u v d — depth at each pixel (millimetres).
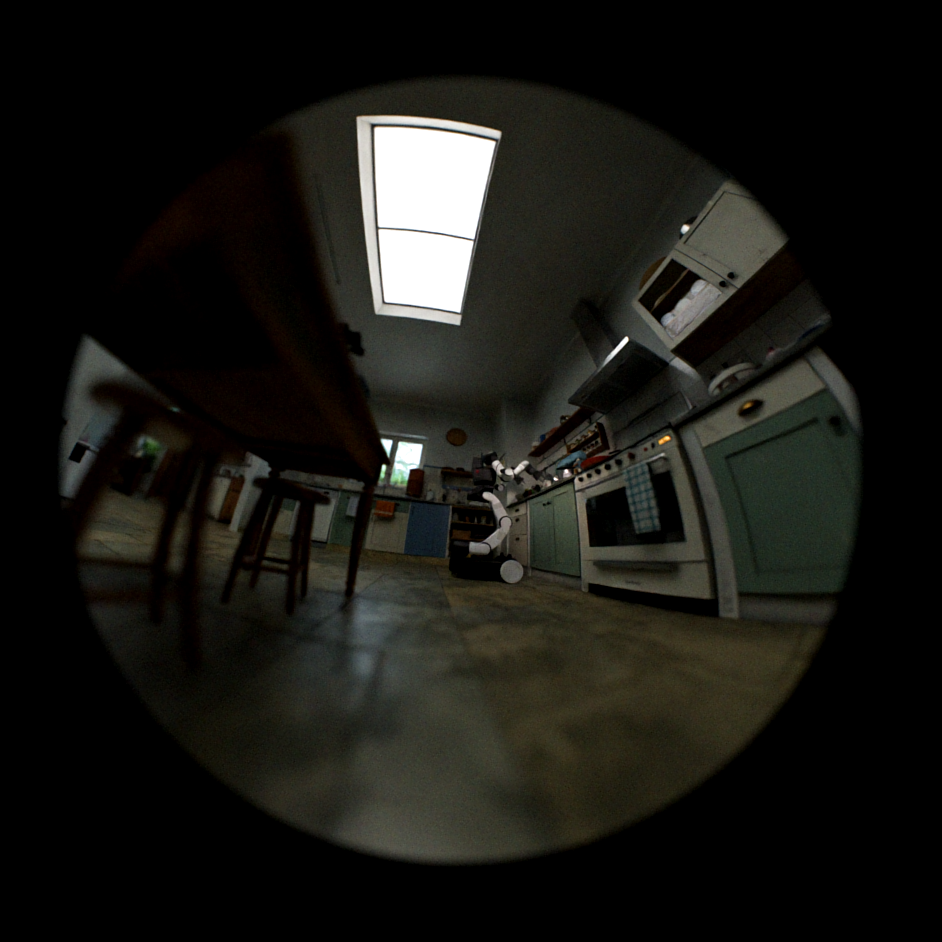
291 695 188
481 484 2194
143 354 221
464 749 157
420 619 660
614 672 301
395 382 3495
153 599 122
